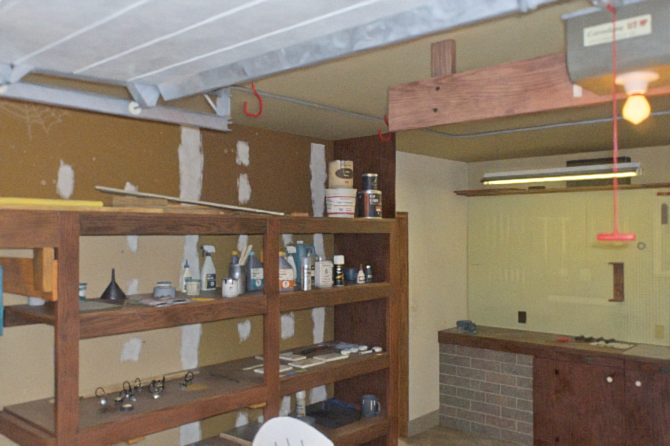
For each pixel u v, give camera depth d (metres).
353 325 4.597
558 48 2.388
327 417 4.160
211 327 3.865
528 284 5.865
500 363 5.462
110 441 2.691
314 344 4.531
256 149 4.162
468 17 1.289
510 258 5.991
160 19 1.373
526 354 5.269
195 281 3.399
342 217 3.892
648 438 4.617
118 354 3.388
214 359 3.880
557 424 5.084
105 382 3.329
